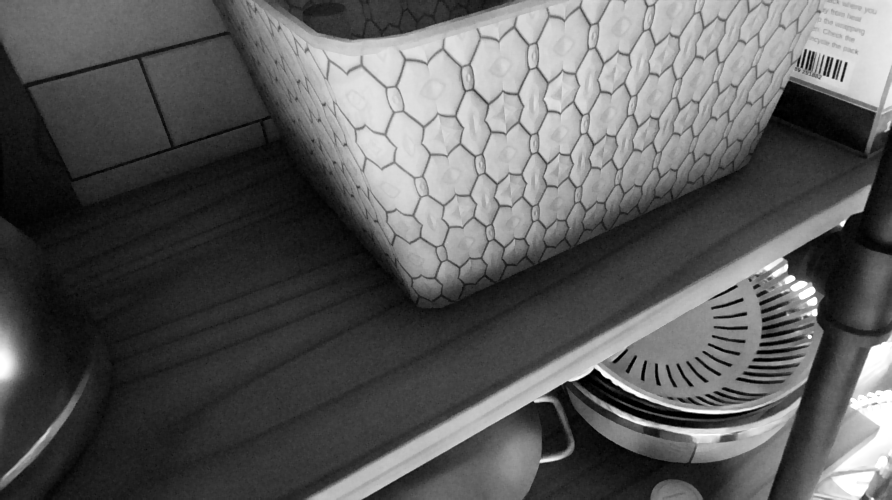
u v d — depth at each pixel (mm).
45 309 279
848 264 381
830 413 443
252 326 347
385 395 303
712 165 393
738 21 317
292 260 387
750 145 402
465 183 288
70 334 293
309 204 432
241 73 473
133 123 451
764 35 336
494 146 283
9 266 271
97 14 411
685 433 544
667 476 649
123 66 432
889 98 396
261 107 493
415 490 484
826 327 406
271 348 333
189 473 279
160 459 286
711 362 637
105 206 452
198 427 298
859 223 376
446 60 240
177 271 388
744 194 401
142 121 454
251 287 371
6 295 262
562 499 639
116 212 444
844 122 422
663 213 393
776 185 405
